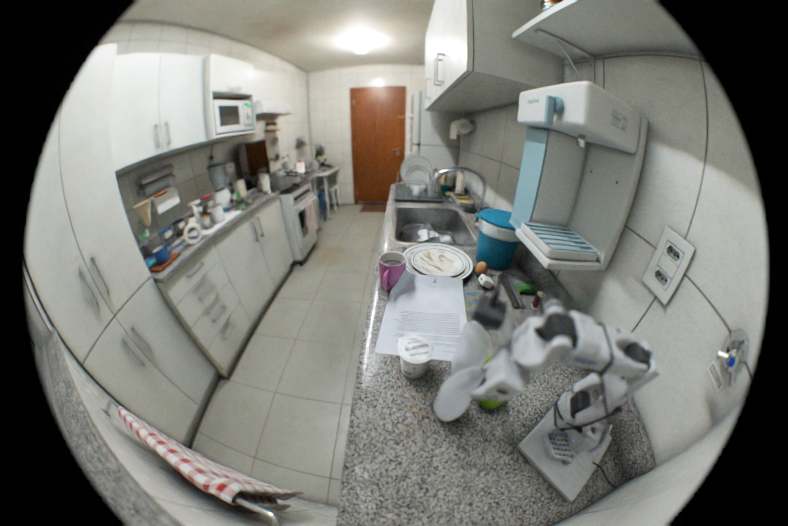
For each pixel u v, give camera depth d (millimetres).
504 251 686
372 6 996
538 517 151
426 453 287
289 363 1327
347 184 3884
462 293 623
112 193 354
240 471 666
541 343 193
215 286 1073
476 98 759
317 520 302
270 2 638
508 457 262
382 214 3633
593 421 173
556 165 394
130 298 504
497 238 664
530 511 166
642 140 195
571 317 179
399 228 1333
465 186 1483
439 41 667
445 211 1293
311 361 1359
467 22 327
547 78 388
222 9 461
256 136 1918
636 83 152
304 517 301
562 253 359
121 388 340
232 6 487
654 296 223
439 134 1613
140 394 444
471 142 1335
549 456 232
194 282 896
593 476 174
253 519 164
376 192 3970
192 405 780
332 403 1123
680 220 155
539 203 451
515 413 332
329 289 2003
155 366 601
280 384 1186
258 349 1389
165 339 700
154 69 327
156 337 640
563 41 230
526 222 470
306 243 2333
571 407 222
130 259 508
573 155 373
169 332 736
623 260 313
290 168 2515
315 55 2002
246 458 742
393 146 3482
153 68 316
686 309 141
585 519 88
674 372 139
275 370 1266
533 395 358
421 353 382
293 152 2870
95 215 279
